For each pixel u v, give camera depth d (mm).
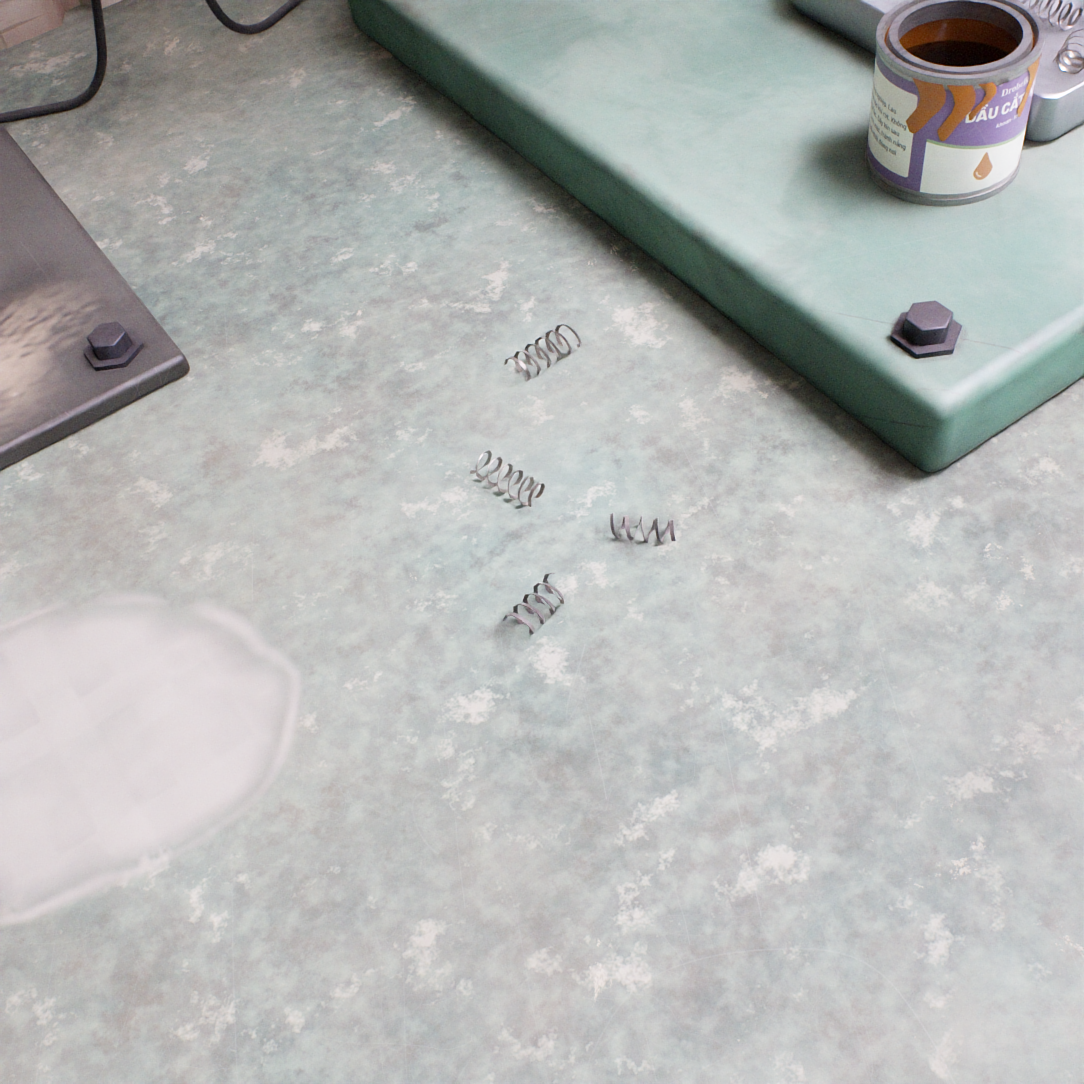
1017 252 644
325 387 712
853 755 541
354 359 723
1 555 662
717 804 534
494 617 604
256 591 629
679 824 530
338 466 674
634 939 503
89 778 574
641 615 596
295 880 534
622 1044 479
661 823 531
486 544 632
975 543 600
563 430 673
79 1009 510
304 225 803
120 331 718
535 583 614
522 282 748
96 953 523
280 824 550
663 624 591
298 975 509
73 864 549
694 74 769
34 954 526
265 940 519
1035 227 654
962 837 514
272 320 751
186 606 628
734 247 671
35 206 822
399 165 831
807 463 641
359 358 723
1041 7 768
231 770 568
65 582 646
